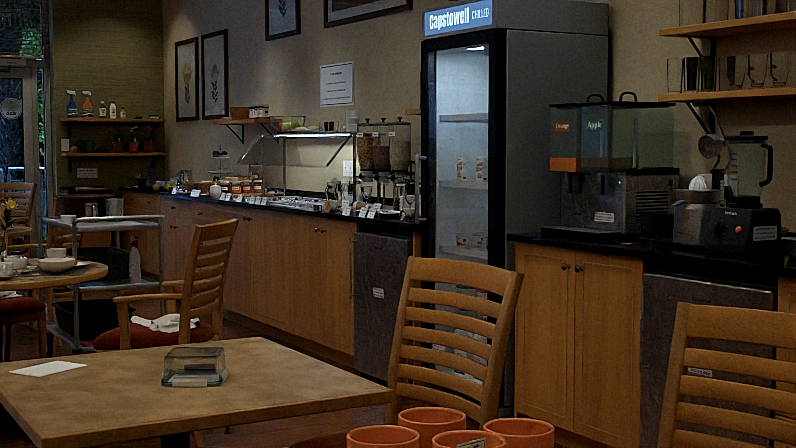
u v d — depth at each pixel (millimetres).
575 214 4603
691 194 3912
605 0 4960
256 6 8594
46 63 10352
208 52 9574
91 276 4659
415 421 1877
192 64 9960
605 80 4885
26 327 5703
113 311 6044
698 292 3675
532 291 4524
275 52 8300
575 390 4300
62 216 6045
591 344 4202
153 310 8194
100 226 5642
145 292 9200
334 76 7419
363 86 7063
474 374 2859
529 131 4680
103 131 10491
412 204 5511
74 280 4552
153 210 9615
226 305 7588
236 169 9119
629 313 4004
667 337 3814
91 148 10293
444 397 2982
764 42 4167
